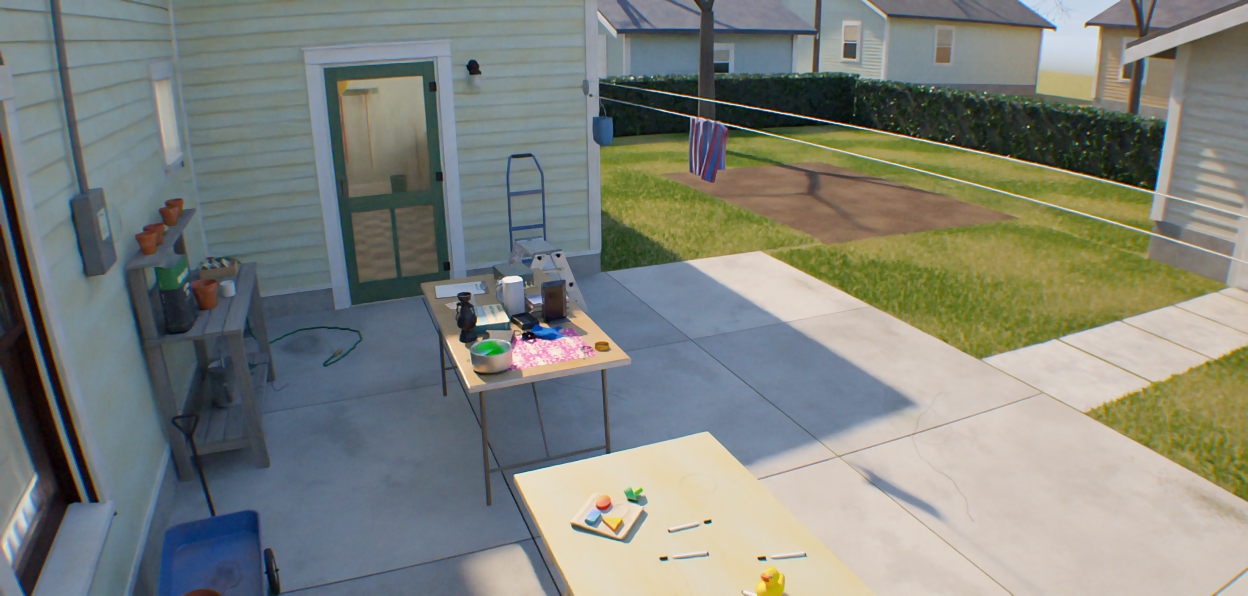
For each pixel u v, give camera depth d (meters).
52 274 2.383
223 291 3.978
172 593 2.564
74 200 2.628
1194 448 3.730
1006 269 6.817
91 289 2.782
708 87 13.490
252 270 4.450
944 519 3.361
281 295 5.917
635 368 5.014
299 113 5.541
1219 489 3.379
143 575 2.796
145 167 3.942
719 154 4.277
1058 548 3.093
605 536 2.188
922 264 7.080
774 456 3.947
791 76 16.771
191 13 5.009
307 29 5.371
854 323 5.710
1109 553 3.021
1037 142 12.594
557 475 2.500
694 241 7.922
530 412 4.451
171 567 2.685
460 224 6.314
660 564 2.064
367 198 5.967
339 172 5.815
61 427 2.374
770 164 12.456
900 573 3.025
